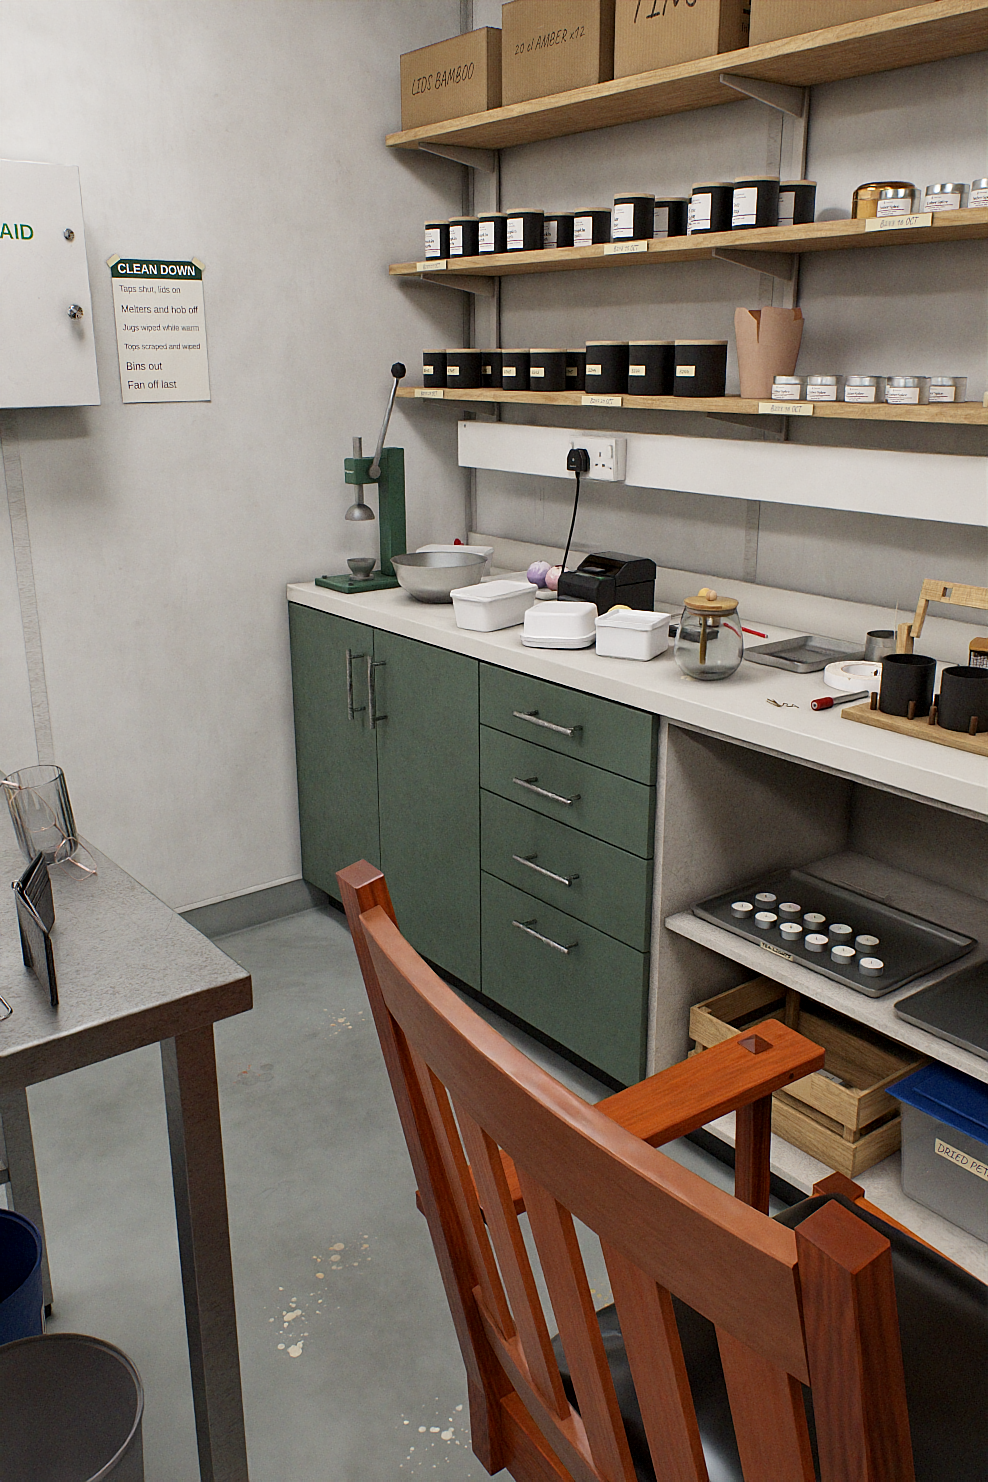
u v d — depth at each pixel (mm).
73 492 2756
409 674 2751
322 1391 1832
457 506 3396
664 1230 694
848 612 2478
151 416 2822
